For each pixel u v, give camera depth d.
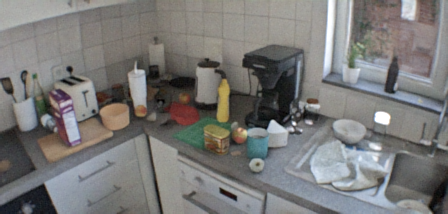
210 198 1.187
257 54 1.154
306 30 1.283
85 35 1.514
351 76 1.218
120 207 1.321
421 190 1.000
